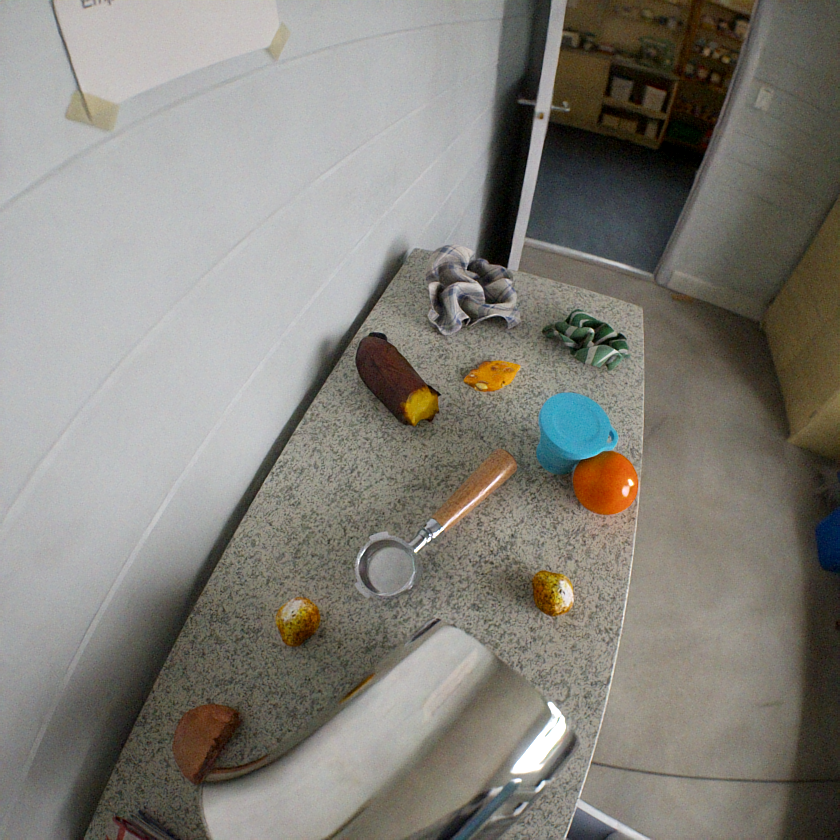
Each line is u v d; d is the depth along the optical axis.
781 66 1.007
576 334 0.605
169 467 0.355
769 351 1.879
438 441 0.533
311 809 0.182
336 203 0.495
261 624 0.400
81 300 0.221
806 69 0.948
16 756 0.191
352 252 0.591
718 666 1.036
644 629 1.138
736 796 0.766
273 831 0.170
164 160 0.240
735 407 1.650
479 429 0.543
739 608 1.140
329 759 0.211
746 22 2.334
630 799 0.831
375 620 0.406
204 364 0.365
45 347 0.205
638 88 3.608
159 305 0.290
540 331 0.651
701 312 2.039
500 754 0.205
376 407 0.564
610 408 0.562
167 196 0.257
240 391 0.438
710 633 1.105
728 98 1.276
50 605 0.239
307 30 0.306
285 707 0.352
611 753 0.925
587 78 3.402
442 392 0.578
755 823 0.689
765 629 1.082
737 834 0.683
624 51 3.329
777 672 0.985
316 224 0.470
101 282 0.231
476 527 0.466
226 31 0.225
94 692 0.291
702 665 1.047
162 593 0.380
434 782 0.193
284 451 0.524
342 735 0.225
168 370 0.321
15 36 0.103
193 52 0.211
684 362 1.807
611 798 0.842
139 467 0.316
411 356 0.618
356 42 0.389
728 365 1.805
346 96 0.418
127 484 0.306
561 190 2.841
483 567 0.439
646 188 3.009
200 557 0.437
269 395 0.496
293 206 0.413
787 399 1.643
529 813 0.288
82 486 0.259
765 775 0.783
